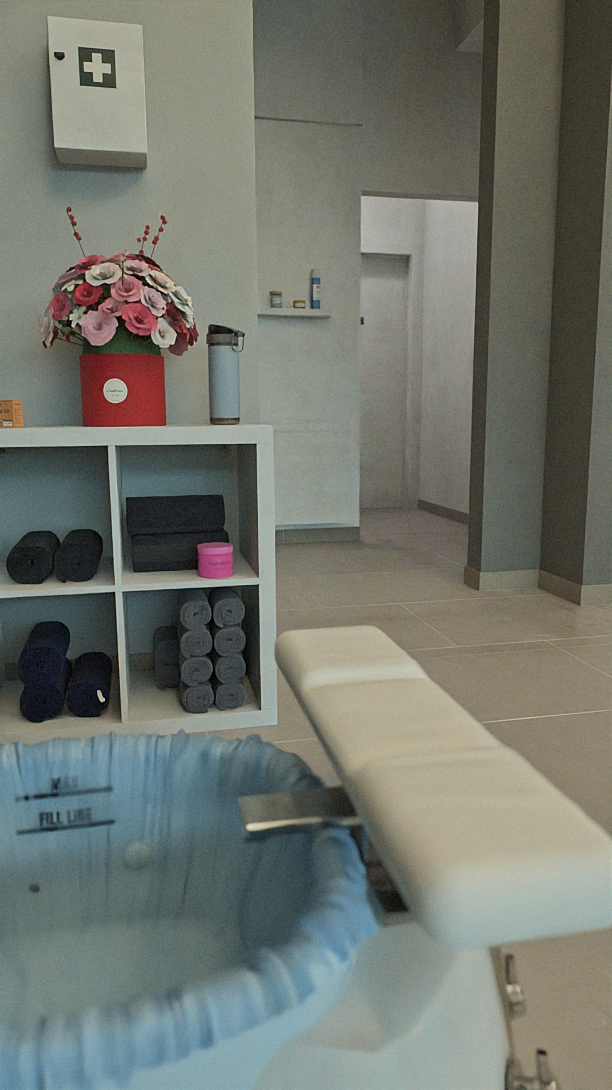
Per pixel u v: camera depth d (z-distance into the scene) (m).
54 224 2.055
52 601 2.218
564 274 3.180
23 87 1.986
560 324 3.226
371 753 0.646
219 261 2.160
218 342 1.925
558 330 3.244
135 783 0.905
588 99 2.964
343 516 4.667
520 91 3.106
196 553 1.979
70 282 1.787
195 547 1.978
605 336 2.985
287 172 4.389
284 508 4.581
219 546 1.903
